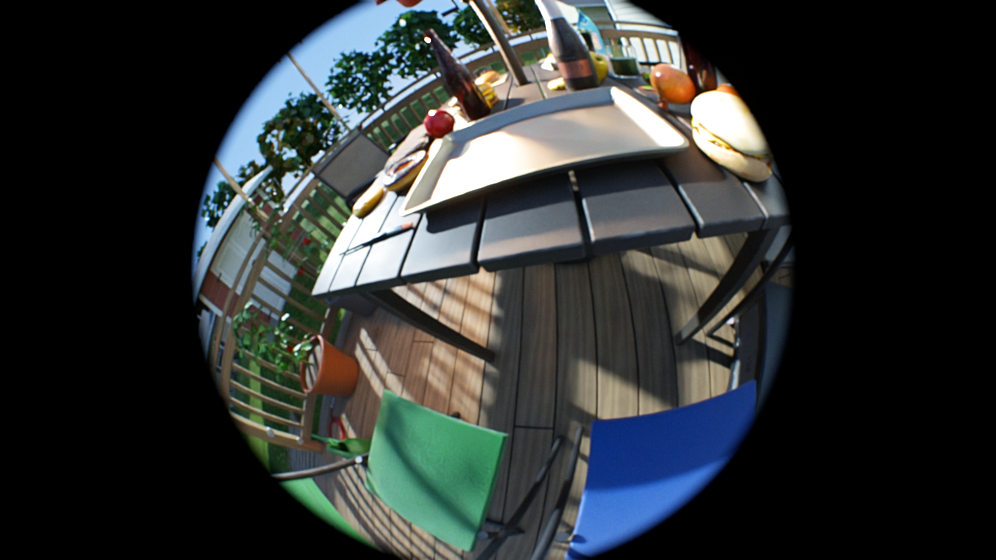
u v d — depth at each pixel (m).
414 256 0.237
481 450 0.321
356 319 1.455
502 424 0.722
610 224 0.155
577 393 0.681
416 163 0.343
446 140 0.377
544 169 0.187
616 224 0.152
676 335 0.595
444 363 0.971
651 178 0.159
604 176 0.184
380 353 1.172
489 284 1.110
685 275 0.699
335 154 0.993
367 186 0.914
